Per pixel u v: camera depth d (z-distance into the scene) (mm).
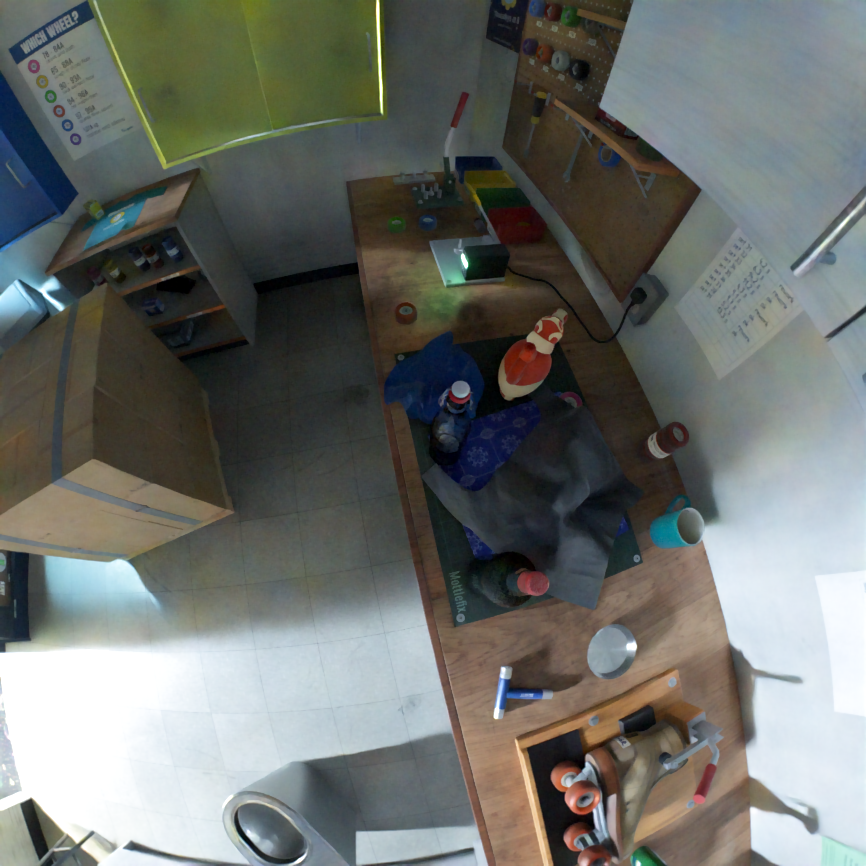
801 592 372
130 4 417
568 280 925
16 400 731
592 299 899
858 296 128
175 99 786
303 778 915
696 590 583
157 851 690
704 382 585
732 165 193
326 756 1067
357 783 1020
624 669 503
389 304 857
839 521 312
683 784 388
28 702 899
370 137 1325
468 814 963
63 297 1459
